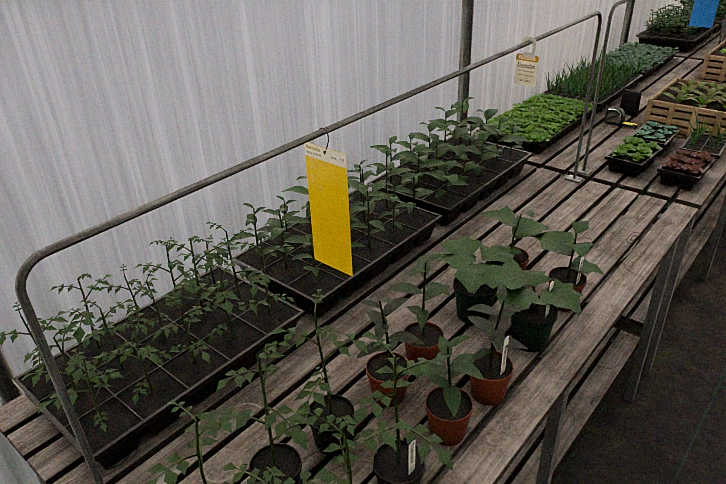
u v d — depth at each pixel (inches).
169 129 61.23
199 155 65.11
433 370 41.70
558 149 91.04
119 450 43.56
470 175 77.57
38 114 50.97
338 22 74.99
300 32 70.68
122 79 55.71
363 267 60.21
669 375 92.87
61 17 49.94
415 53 89.41
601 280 62.15
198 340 51.47
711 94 94.79
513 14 108.46
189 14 58.88
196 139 64.15
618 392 90.25
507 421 46.24
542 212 74.39
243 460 44.01
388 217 68.88
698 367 94.12
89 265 59.13
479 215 74.33
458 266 52.72
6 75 48.14
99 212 58.16
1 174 50.21
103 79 54.33
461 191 73.85
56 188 54.17
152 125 59.60
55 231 55.37
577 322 56.05
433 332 51.01
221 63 63.55
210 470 43.37
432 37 91.45
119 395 46.22
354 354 53.40
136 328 43.59
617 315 56.73
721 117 88.19
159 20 56.67
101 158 56.57
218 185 68.46
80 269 58.52
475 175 77.51
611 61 122.54
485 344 53.90
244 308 49.59
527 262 59.72
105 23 52.88
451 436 43.63
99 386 42.96
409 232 65.77
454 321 56.84
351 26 77.01
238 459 44.11
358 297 60.73
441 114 100.38
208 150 65.83
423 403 48.13
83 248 58.06
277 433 34.79
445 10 91.83
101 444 42.18
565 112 98.01
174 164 63.02
